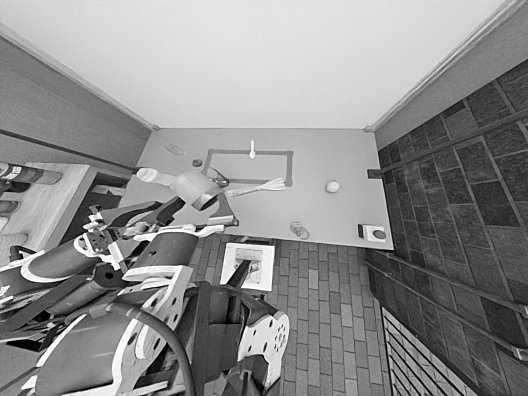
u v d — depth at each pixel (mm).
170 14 299
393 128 796
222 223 178
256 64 389
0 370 611
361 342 964
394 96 458
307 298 1078
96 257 174
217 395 945
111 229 202
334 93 464
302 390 915
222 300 147
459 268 549
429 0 255
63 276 161
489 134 493
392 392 832
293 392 916
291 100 506
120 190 906
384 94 454
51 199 552
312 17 288
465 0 252
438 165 649
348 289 1068
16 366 648
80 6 297
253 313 157
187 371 82
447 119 625
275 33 318
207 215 571
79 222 820
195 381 89
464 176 553
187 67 412
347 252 1153
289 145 644
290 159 619
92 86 499
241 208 567
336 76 406
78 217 815
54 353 74
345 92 457
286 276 1133
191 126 721
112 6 293
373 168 571
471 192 530
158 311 94
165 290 108
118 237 209
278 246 1213
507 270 435
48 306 169
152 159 690
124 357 74
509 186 442
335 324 1008
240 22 304
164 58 391
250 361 127
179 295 117
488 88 504
